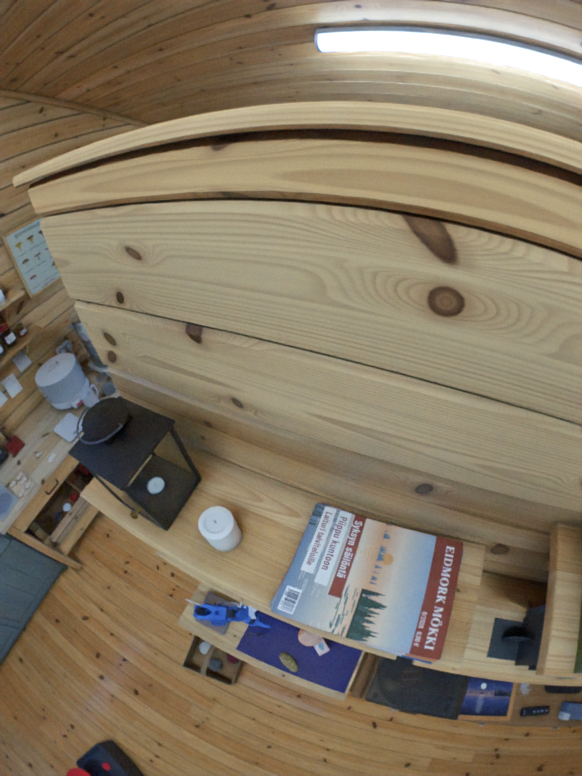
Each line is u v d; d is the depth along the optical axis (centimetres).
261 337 36.6
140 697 129.0
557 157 12.7
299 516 56.2
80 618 162.9
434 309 25.4
